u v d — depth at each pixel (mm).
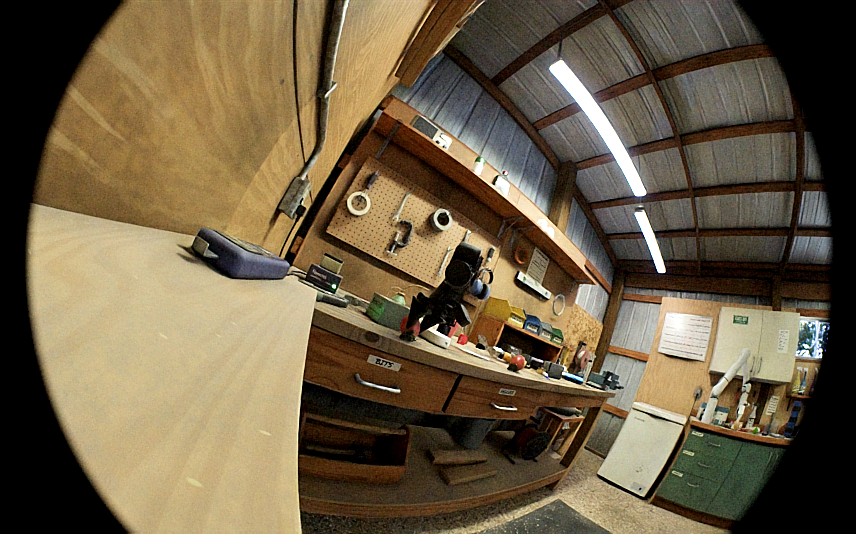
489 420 1386
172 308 67
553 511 853
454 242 1382
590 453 1886
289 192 566
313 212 1240
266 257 227
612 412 2010
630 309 2479
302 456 554
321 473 580
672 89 781
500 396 734
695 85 597
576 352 2293
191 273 116
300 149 490
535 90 1628
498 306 1409
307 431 749
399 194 1234
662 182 1473
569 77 892
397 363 575
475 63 1677
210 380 52
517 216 1448
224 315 101
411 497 655
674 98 822
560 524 709
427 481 795
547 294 1749
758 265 838
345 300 644
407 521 671
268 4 95
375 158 1193
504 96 1800
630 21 603
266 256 230
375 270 1213
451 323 1047
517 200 1630
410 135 1115
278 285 256
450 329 1061
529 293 1698
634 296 2465
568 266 1780
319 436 772
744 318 811
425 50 731
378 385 517
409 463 898
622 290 2619
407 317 624
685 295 1809
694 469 541
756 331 631
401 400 580
